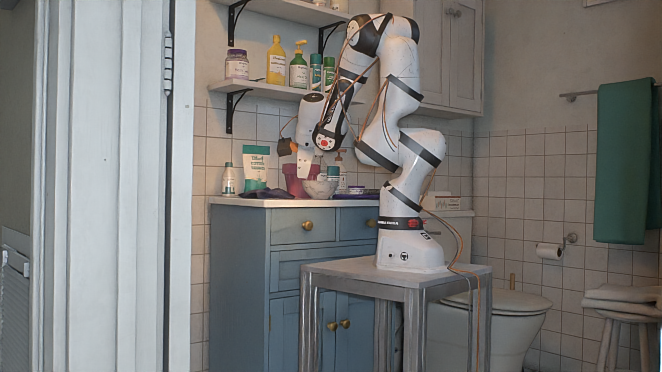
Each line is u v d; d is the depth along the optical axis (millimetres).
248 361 1834
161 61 938
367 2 2566
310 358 1539
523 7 2866
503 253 2941
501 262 2950
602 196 2401
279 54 2112
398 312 2728
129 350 898
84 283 863
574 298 2640
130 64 892
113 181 890
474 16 2761
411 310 1325
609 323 2201
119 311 887
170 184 963
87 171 864
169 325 956
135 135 899
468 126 3065
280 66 2115
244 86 1956
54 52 865
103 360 883
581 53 2628
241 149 2152
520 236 2866
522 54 2868
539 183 2788
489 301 1586
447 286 1408
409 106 1508
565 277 2676
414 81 1501
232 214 1925
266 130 2224
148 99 925
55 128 852
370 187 2594
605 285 2360
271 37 2232
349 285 1445
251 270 1826
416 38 1591
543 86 2777
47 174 887
